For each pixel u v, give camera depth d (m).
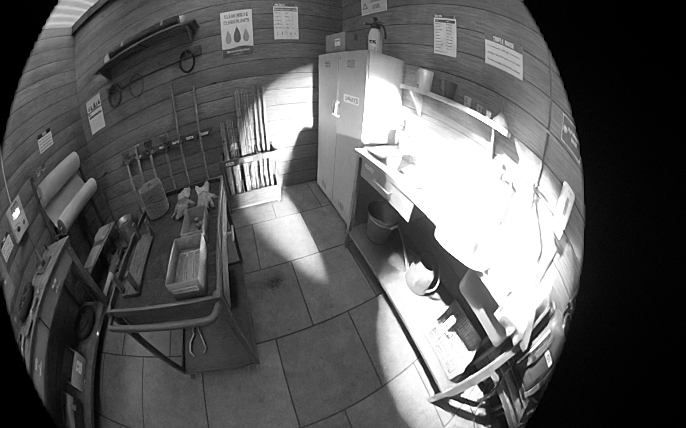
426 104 1.066
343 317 1.298
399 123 1.422
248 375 1.009
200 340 1.040
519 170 0.422
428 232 1.324
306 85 2.047
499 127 0.438
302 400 0.885
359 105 1.320
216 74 1.678
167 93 1.573
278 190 2.336
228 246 1.892
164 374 0.911
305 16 1.561
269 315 1.347
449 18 0.520
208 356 0.965
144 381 0.816
